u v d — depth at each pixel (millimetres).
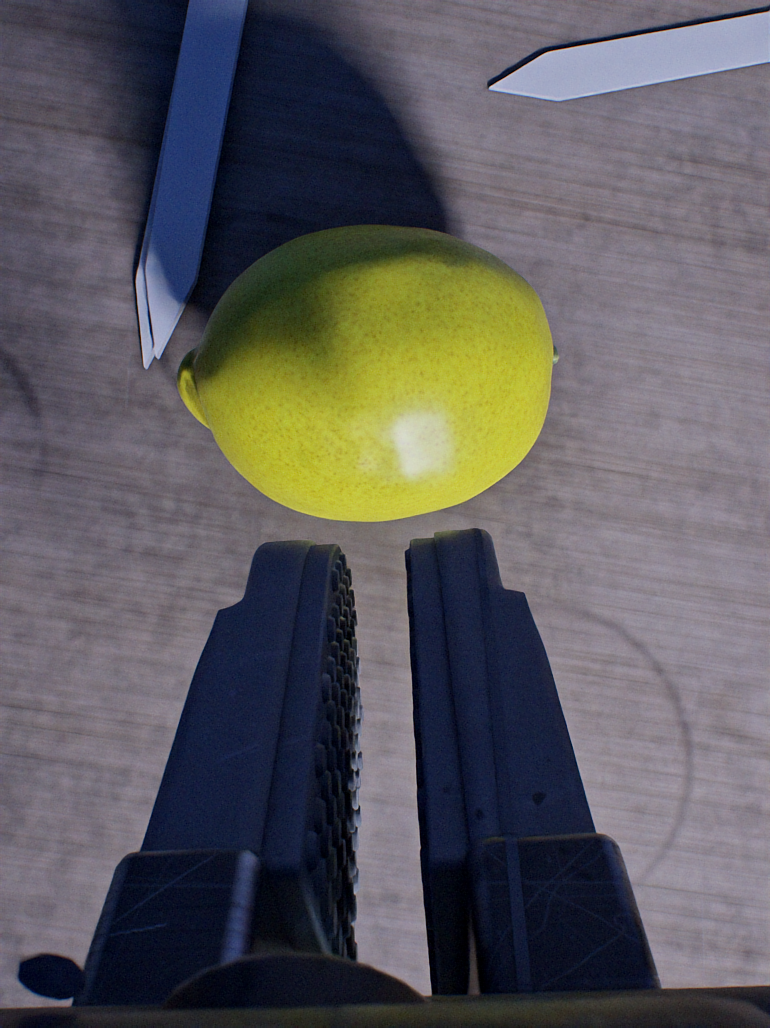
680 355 214
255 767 56
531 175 217
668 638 206
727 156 221
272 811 54
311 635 70
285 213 212
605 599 206
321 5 219
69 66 213
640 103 221
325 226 212
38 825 192
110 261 208
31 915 189
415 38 220
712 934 198
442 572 76
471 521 206
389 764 198
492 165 217
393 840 196
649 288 216
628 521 208
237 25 211
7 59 212
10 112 211
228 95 209
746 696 205
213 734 60
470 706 60
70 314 206
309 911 54
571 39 222
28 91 212
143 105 213
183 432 204
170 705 197
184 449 204
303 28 218
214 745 59
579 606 205
